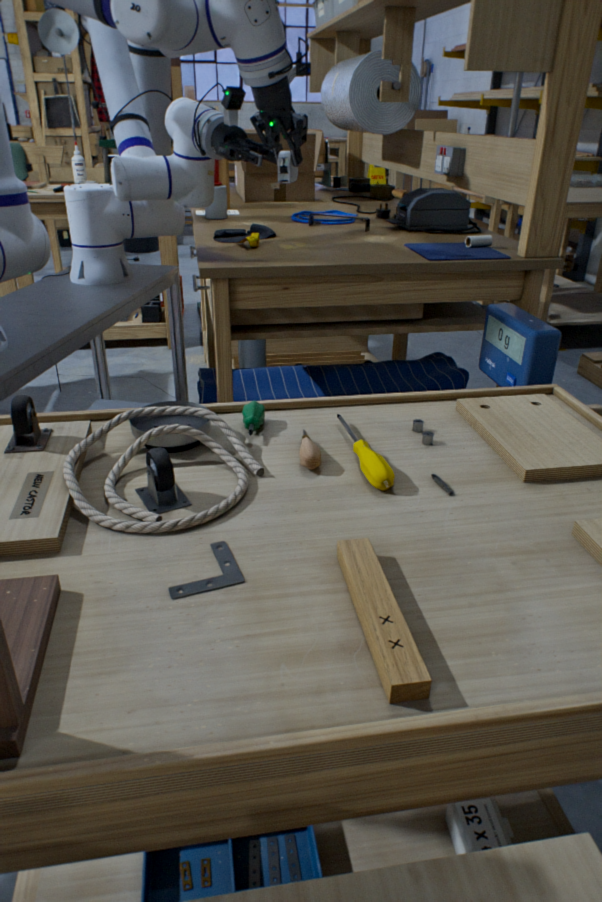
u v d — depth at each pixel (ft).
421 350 12.320
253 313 5.536
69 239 21.107
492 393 3.347
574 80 4.722
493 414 3.021
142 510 2.304
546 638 1.814
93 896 3.168
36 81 23.196
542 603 1.943
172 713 1.575
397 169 8.921
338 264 4.994
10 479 2.444
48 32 17.375
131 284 6.794
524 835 3.458
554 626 1.856
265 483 2.554
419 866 1.261
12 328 5.389
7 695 1.420
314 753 1.475
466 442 2.891
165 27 3.453
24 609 1.810
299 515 2.354
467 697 1.627
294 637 1.807
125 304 6.316
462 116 24.423
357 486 2.541
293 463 2.702
